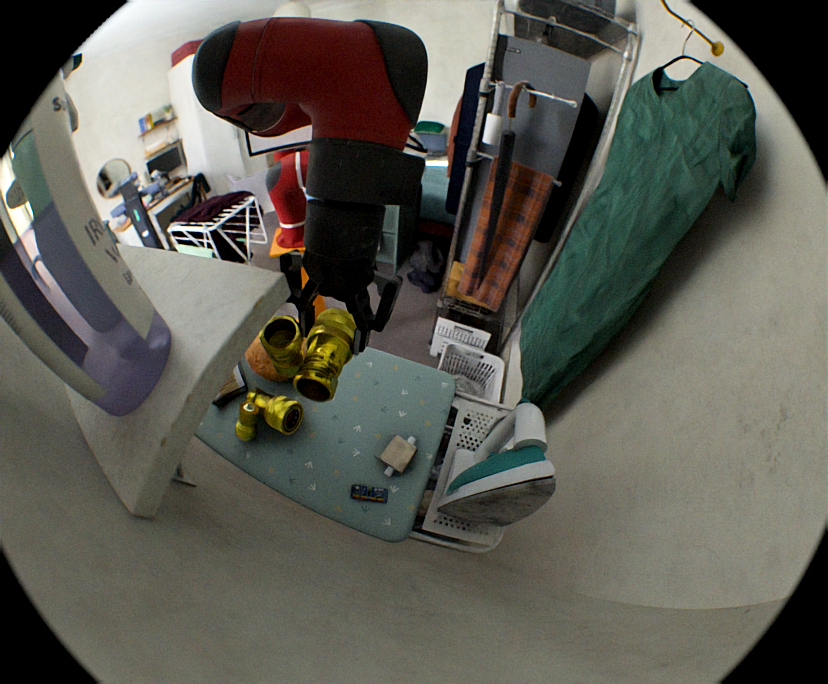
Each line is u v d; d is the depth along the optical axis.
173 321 0.138
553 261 1.007
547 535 0.432
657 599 0.109
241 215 1.388
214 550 0.104
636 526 0.222
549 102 0.476
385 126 0.145
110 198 1.124
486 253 0.948
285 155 0.663
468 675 0.057
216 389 0.133
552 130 0.552
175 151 1.581
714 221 0.164
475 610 0.167
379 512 0.381
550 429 0.643
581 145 0.675
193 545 0.091
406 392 0.510
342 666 0.051
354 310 0.261
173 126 1.383
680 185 0.168
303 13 1.145
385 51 0.096
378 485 0.407
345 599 0.130
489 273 1.044
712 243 0.177
